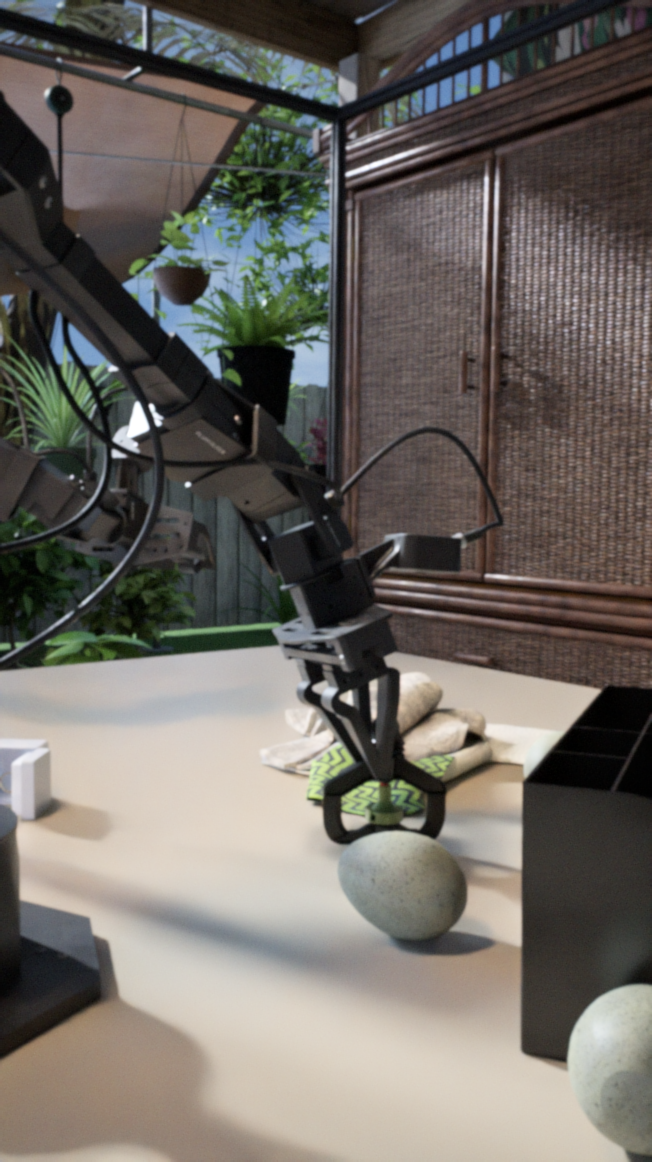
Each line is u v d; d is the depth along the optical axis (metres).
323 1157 0.427
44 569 5.226
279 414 3.287
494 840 0.819
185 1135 0.440
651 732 0.645
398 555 0.772
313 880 0.729
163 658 1.699
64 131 3.293
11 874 0.558
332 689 0.737
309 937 0.636
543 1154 0.431
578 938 0.492
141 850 0.786
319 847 0.797
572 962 0.494
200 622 7.980
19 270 0.620
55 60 2.871
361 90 3.143
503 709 1.324
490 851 0.794
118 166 3.551
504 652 2.260
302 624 0.802
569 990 0.496
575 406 2.094
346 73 3.172
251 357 3.220
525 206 2.169
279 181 10.255
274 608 7.813
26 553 5.311
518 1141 0.439
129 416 7.513
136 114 3.266
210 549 1.191
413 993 0.567
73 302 0.523
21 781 0.852
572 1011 0.496
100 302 0.617
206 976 0.583
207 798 0.922
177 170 3.635
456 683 1.504
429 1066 0.495
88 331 0.649
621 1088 0.410
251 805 0.903
